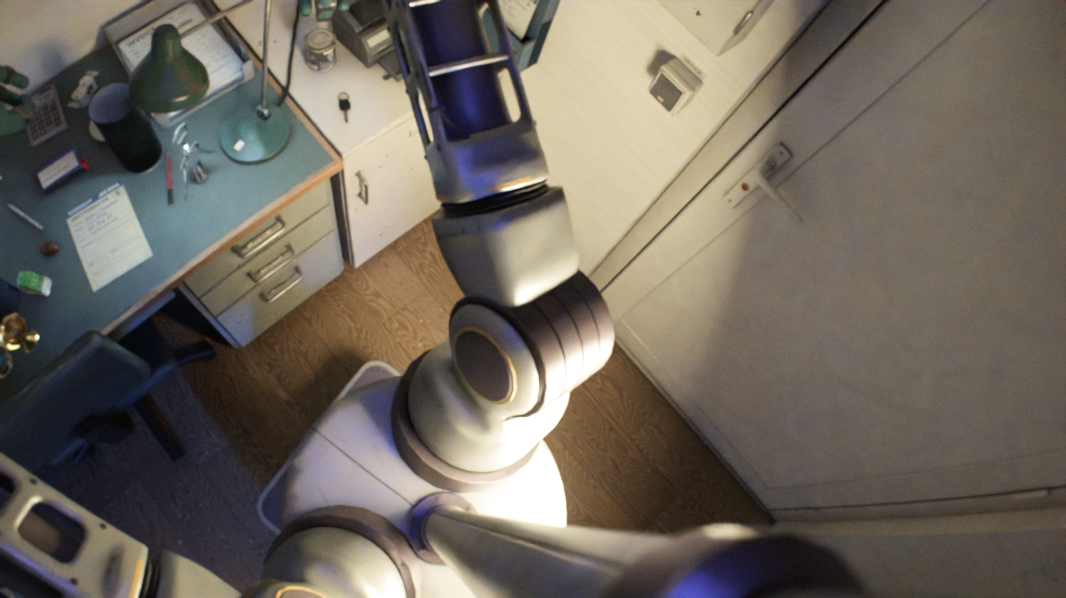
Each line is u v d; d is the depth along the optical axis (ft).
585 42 3.872
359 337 6.121
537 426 2.108
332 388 5.907
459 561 1.071
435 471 2.220
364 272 6.332
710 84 3.332
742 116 3.537
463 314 1.826
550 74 4.377
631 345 6.597
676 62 3.353
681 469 6.490
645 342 6.346
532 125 1.687
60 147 3.550
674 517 6.310
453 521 1.464
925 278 3.176
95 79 3.758
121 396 3.545
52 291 3.281
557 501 2.417
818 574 0.310
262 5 4.266
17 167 3.423
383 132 4.207
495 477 2.289
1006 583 3.677
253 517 5.351
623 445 6.423
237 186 3.797
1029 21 1.864
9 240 3.279
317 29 4.023
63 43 3.532
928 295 3.226
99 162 3.599
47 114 3.539
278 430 5.657
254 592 1.499
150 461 5.240
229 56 4.010
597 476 6.260
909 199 2.960
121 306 3.384
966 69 2.250
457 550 1.126
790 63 3.018
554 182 5.329
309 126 4.051
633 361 6.734
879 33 2.486
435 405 2.045
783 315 4.419
